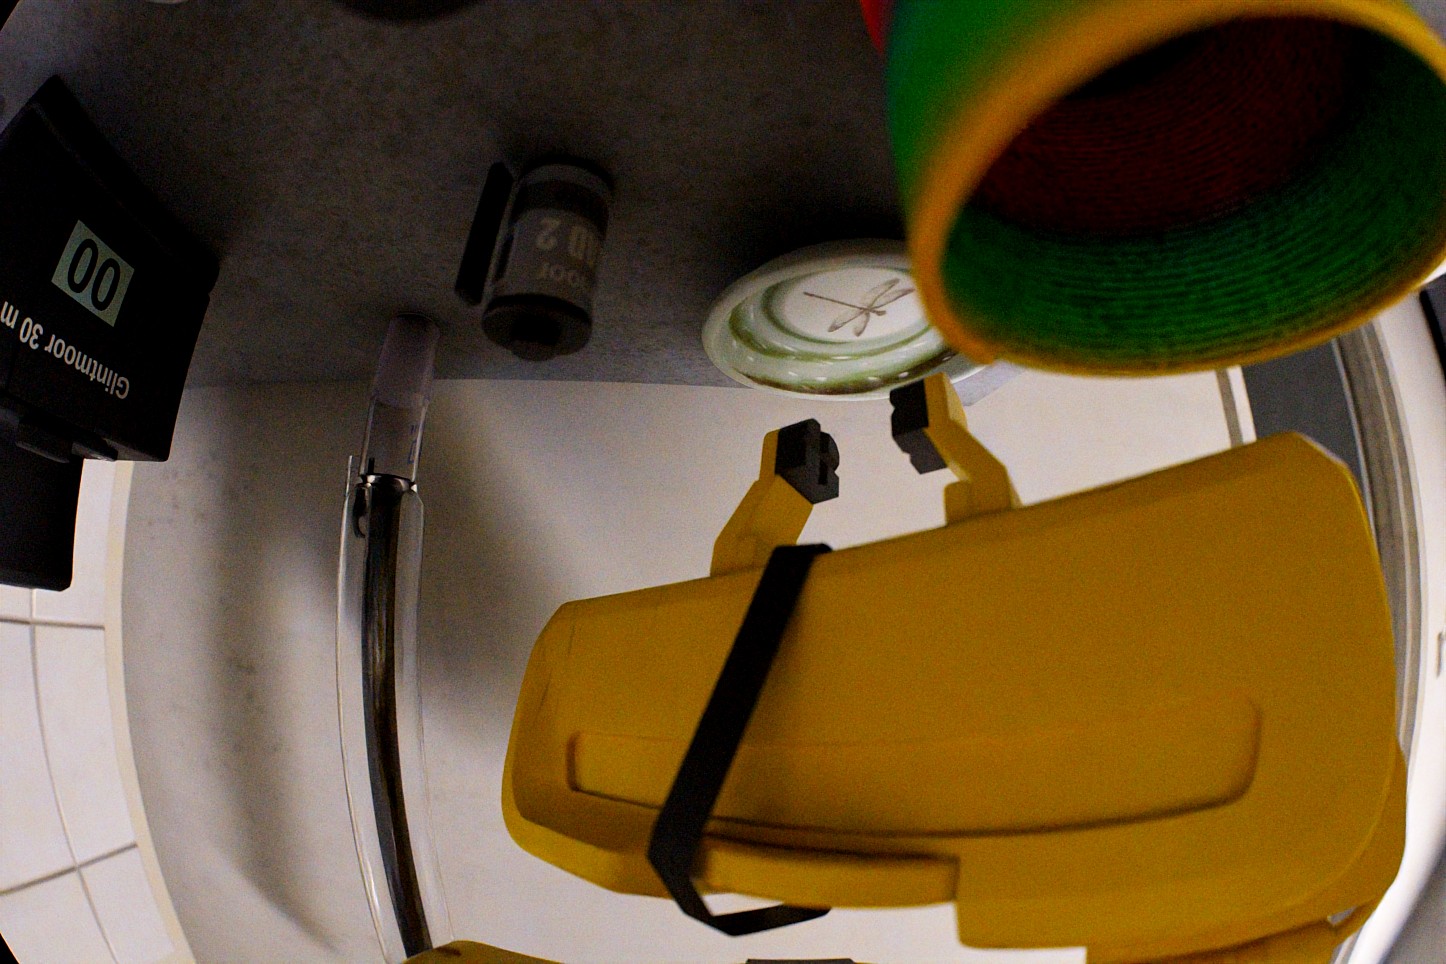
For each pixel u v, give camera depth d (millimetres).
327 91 69
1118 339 76
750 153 112
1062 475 313
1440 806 480
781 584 107
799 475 141
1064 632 73
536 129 98
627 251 148
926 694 81
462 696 223
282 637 205
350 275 138
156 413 90
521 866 209
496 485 247
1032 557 82
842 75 88
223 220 92
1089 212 80
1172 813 51
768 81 90
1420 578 489
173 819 149
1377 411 603
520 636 235
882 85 90
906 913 239
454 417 249
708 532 264
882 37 50
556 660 141
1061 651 72
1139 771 58
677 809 80
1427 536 520
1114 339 76
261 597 205
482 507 244
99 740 117
